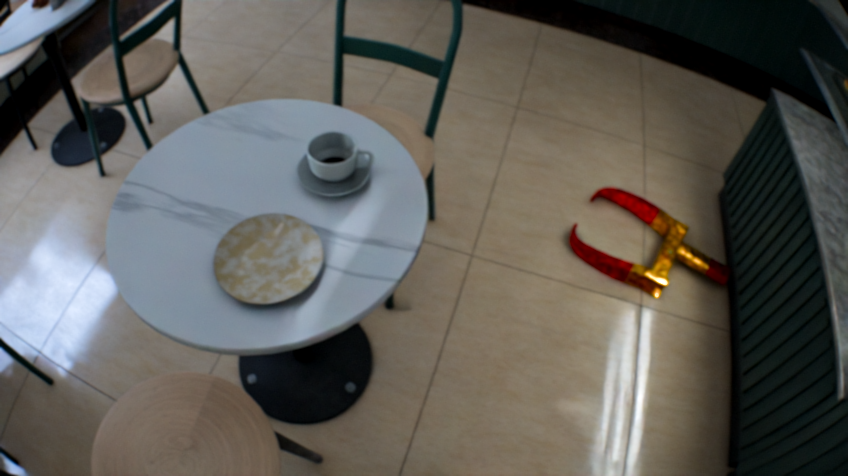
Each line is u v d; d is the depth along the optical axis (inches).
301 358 54.44
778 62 104.81
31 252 61.96
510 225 72.40
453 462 51.66
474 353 59.81
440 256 68.06
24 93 84.78
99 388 51.86
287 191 35.36
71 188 70.01
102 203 68.70
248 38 98.03
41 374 48.86
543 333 62.16
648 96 97.26
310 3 108.81
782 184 56.89
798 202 51.32
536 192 76.89
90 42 97.23
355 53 53.09
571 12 117.34
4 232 63.44
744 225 65.62
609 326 63.45
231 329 28.54
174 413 34.68
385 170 37.37
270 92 86.92
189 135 38.25
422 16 107.94
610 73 100.88
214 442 33.81
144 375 53.81
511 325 62.52
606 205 76.63
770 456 41.95
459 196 74.97
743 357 56.19
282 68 91.72
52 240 63.69
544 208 75.01
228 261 30.83
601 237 72.55
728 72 110.44
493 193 75.94
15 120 79.87
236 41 97.16
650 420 55.75
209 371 55.24
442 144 81.65
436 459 51.73
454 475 50.79
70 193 69.38
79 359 53.61
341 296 30.60
